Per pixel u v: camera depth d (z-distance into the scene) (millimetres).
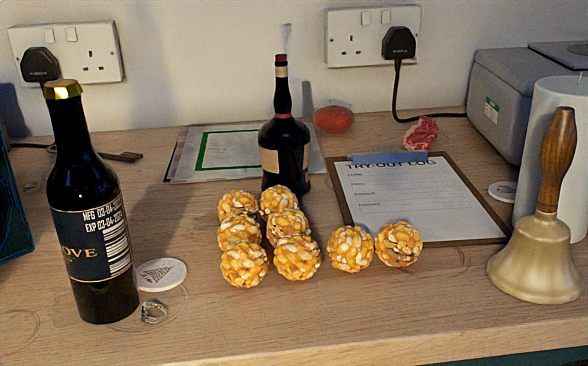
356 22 830
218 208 587
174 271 520
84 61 806
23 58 773
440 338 439
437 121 878
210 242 572
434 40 892
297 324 453
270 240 541
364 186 670
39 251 567
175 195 673
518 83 665
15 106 856
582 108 483
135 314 471
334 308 470
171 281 506
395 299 478
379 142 806
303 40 866
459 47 903
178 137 841
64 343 442
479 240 553
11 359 427
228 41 852
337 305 473
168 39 840
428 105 942
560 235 460
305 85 899
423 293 484
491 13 884
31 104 858
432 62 908
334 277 510
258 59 871
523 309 460
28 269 538
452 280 500
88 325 460
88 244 421
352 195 649
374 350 436
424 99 936
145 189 690
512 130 679
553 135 433
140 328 455
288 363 431
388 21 828
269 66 878
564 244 461
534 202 540
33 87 847
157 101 880
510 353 456
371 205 626
